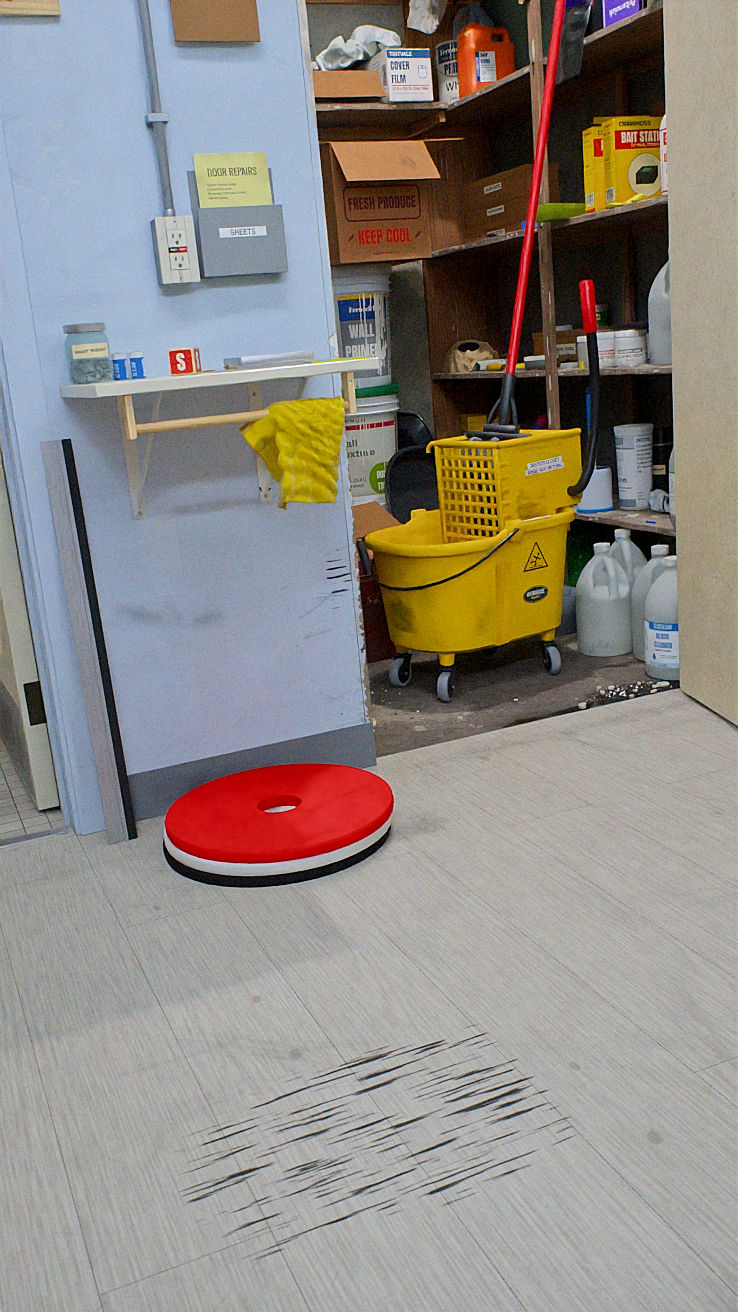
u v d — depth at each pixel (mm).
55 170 2070
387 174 3473
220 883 2034
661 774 2351
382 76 3806
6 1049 1603
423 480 3897
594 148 3271
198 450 2267
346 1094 1438
